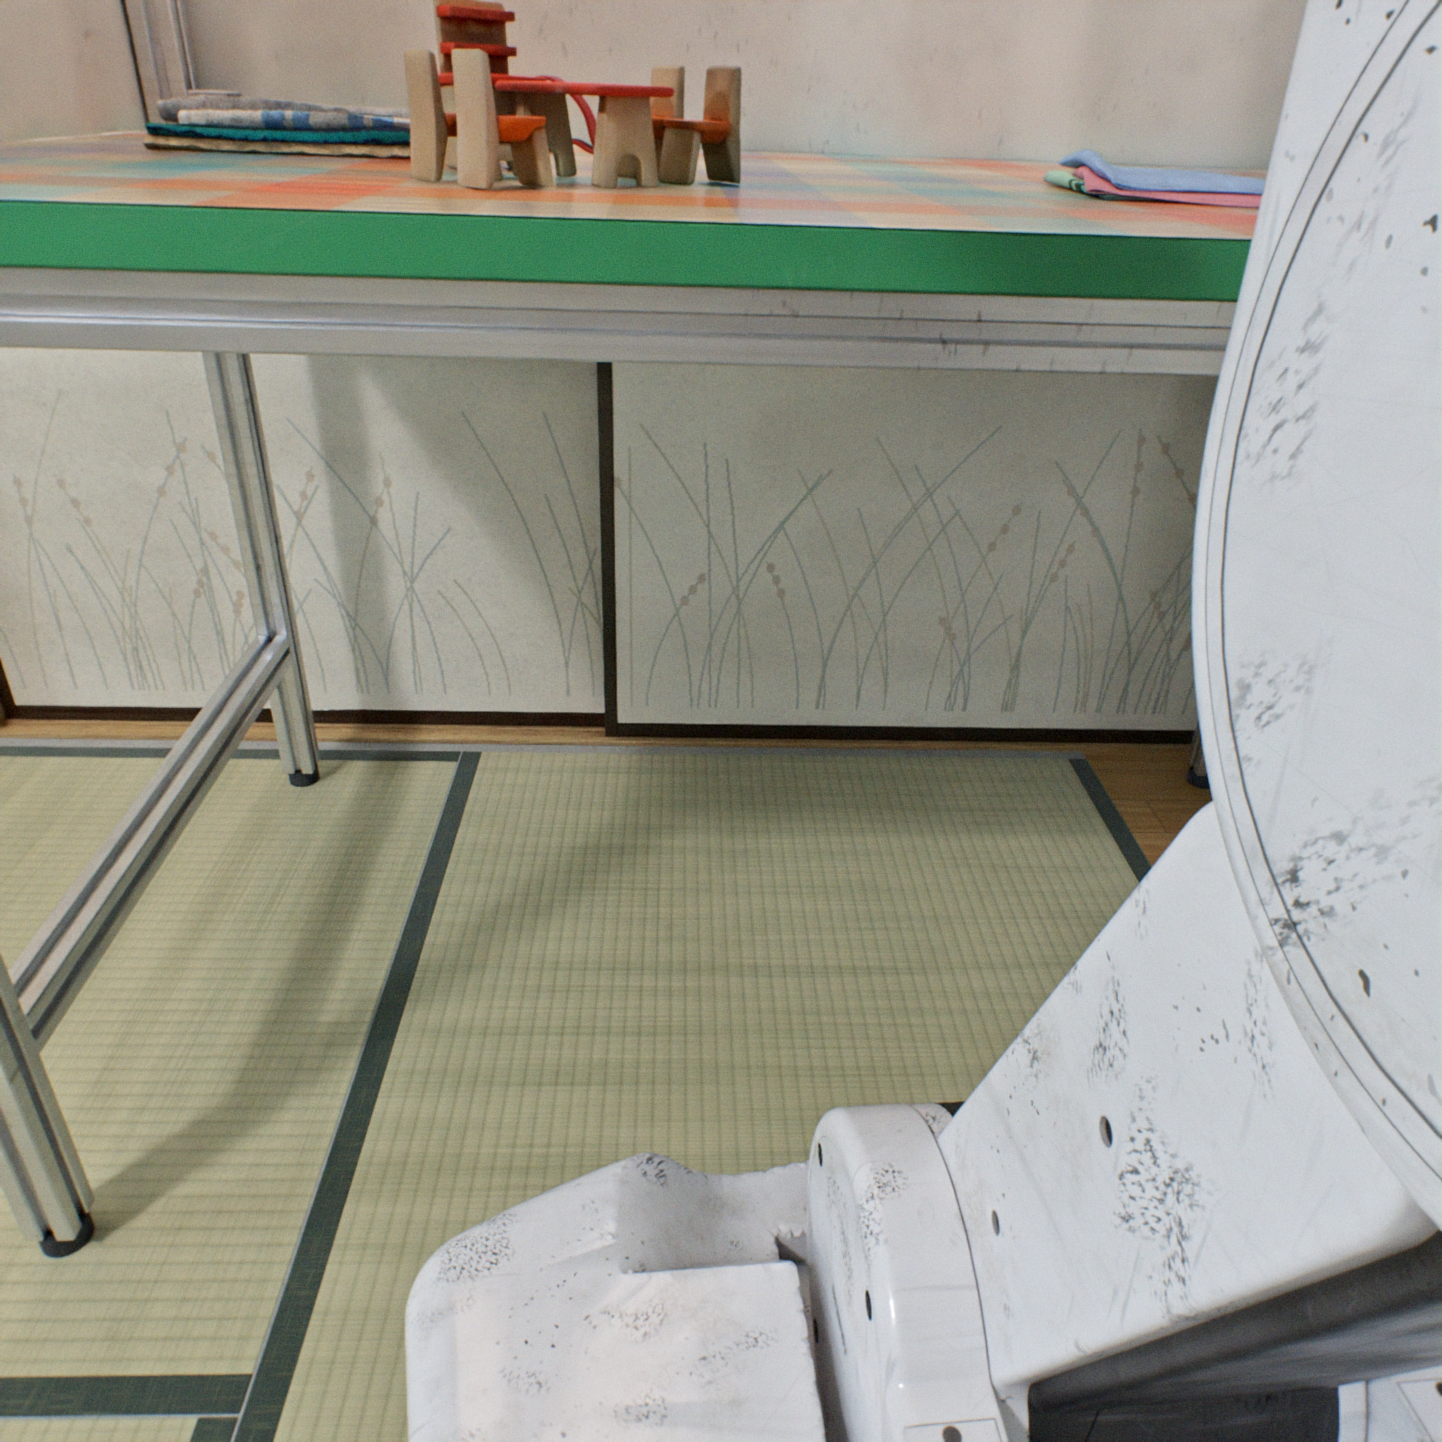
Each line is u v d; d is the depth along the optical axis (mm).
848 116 1124
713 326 541
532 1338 430
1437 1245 177
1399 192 118
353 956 1159
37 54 883
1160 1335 264
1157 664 1527
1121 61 1113
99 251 494
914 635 1493
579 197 588
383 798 1415
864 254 510
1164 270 520
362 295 518
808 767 1515
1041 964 1184
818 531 1415
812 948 1194
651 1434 401
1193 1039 228
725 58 1100
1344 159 127
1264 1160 204
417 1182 924
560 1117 987
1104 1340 275
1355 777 127
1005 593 1466
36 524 1406
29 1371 780
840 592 1458
